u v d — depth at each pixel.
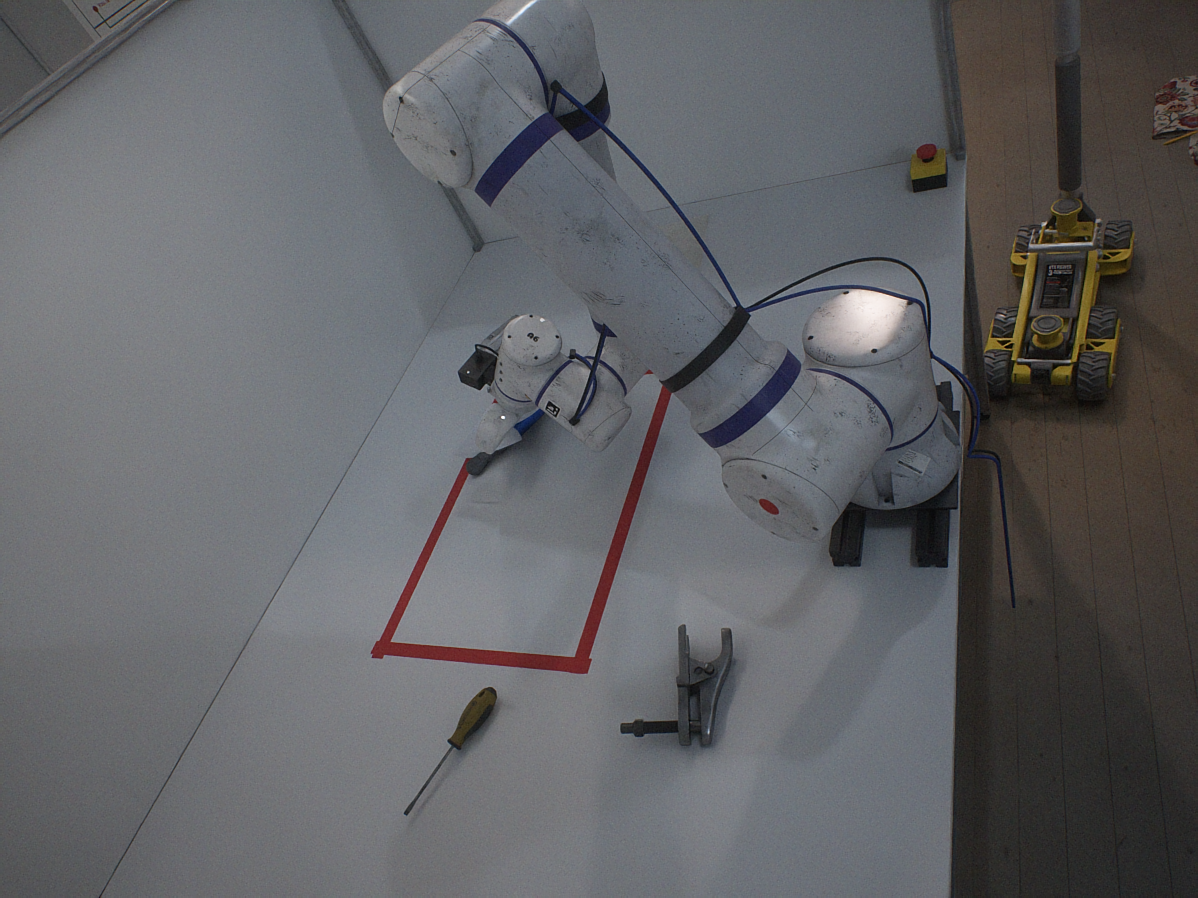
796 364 1.058
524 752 1.268
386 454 1.923
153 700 1.494
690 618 1.315
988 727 1.825
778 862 1.030
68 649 1.369
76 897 1.359
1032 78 3.398
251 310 1.724
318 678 1.534
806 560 1.304
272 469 1.752
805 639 1.215
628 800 1.156
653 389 1.716
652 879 1.073
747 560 1.346
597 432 1.415
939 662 1.118
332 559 1.746
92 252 1.436
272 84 1.799
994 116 3.323
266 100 1.783
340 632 1.593
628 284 1.004
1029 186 2.962
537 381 1.426
